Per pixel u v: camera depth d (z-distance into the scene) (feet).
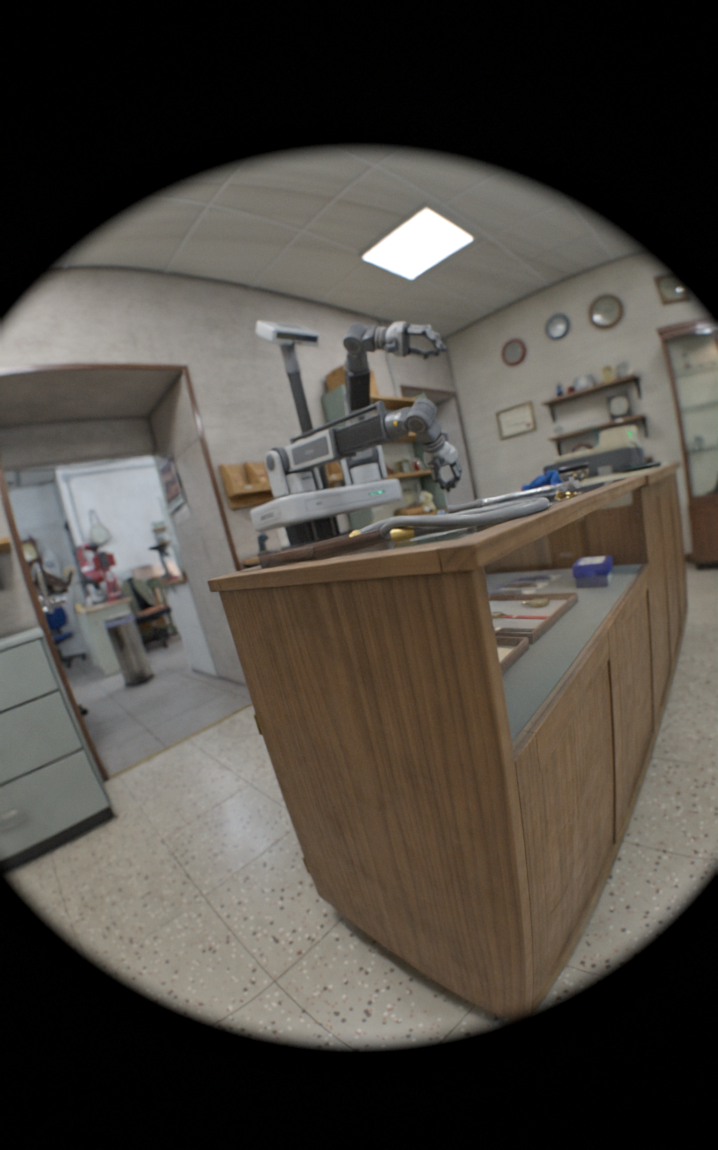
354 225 6.968
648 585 3.440
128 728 8.333
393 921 2.289
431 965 2.145
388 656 1.598
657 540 4.075
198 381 7.521
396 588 1.457
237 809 4.864
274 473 4.435
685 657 5.704
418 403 3.115
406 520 1.699
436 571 1.260
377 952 2.709
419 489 12.175
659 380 9.688
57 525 18.718
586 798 2.096
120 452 8.606
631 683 2.908
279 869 3.757
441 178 5.853
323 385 9.764
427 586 1.352
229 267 7.401
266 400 8.613
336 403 9.388
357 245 7.647
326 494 4.539
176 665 12.914
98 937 3.091
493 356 12.730
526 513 1.601
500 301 11.475
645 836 3.040
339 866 2.572
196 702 9.050
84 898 3.639
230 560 8.065
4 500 5.310
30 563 17.493
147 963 2.809
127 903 3.551
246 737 6.790
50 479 17.978
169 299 7.050
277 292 8.816
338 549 2.083
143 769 6.375
